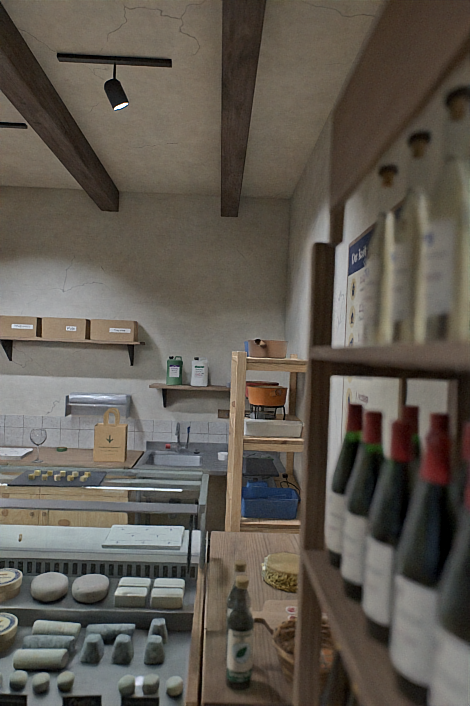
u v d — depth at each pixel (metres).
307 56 2.068
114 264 3.944
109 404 3.863
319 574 0.850
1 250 3.923
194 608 1.608
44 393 3.934
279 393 2.504
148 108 2.568
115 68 2.130
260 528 2.296
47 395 3.934
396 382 1.393
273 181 3.581
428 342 0.423
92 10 1.837
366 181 1.830
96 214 3.940
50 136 2.565
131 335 3.722
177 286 3.956
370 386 1.630
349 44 1.978
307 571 0.956
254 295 3.970
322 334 0.955
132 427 3.947
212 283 3.962
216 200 3.962
